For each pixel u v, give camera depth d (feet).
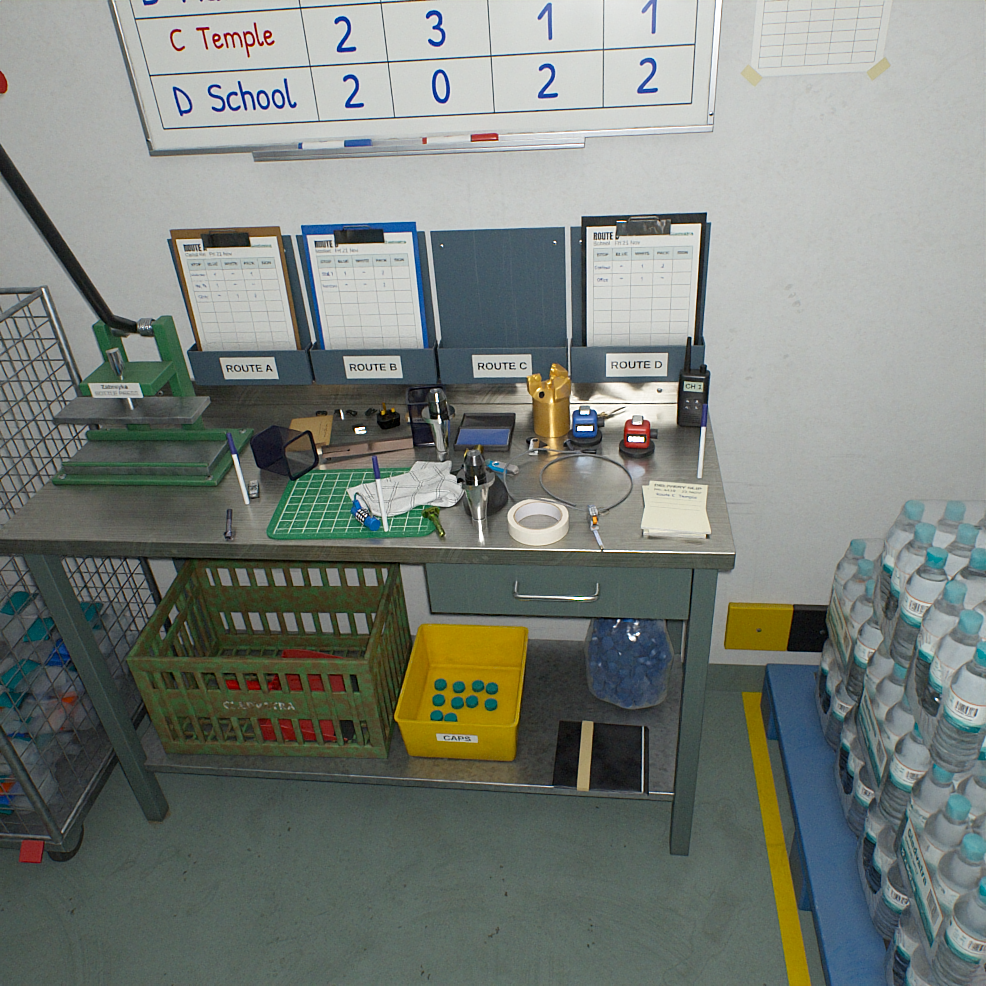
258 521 5.007
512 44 4.750
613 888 5.974
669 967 5.504
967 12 4.466
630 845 6.240
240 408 6.230
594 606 4.923
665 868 6.073
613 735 6.287
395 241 5.472
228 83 5.037
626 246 5.314
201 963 5.724
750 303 5.465
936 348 5.489
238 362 5.946
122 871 6.333
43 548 5.036
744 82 4.767
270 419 6.058
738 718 7.145
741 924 5.705
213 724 6.217
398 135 5.092
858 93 4.733
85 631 5.648
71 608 5.498
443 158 5.184
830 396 5.758
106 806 6.824
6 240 5.818
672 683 6.705
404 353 5.761
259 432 5.424
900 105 4.742
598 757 6.135
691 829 6.315
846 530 6.340
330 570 7.151
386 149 4.999
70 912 6.090
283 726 6.357
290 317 5.821
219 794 6.849
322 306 5.753
